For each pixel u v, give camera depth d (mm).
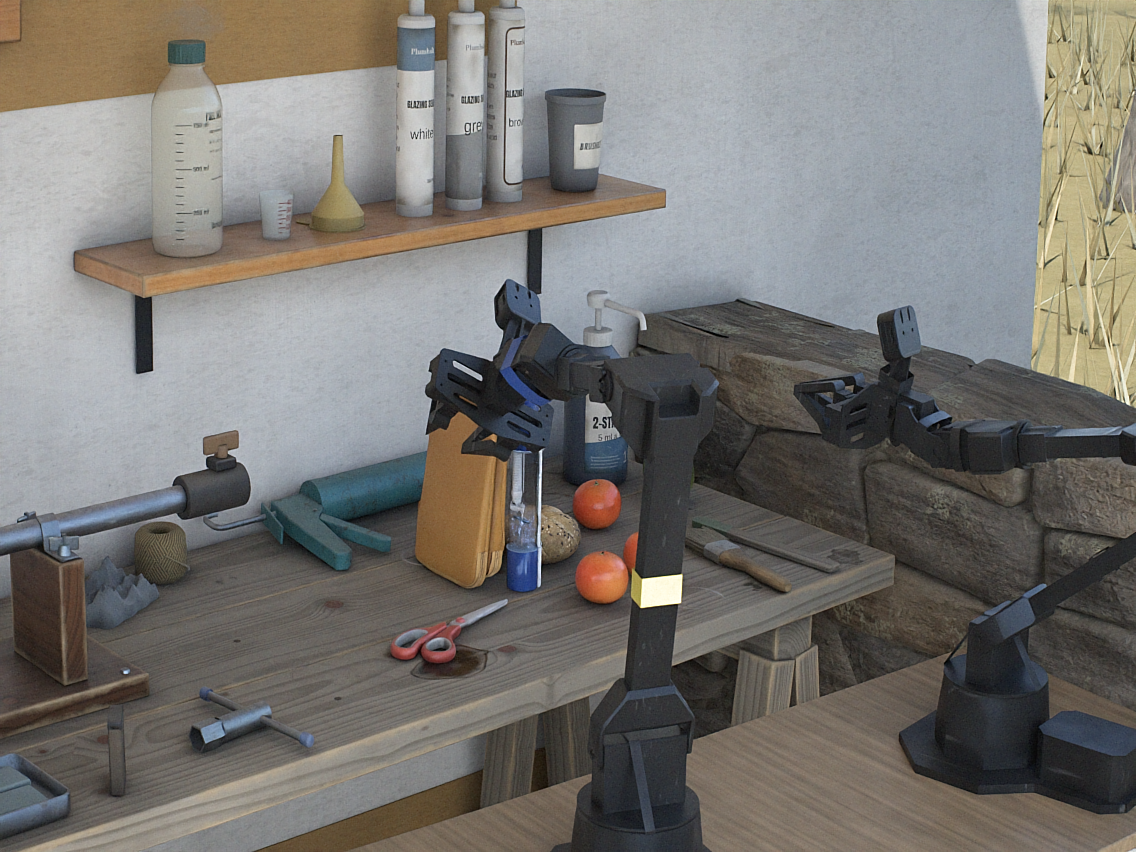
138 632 2589
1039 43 3966
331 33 2894
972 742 2485
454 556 2762
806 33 3528
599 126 3077
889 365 2572
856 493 3059
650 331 3337
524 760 3206
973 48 3833
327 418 2996
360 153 2962
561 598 2739
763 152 3503
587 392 2305
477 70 2917
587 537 2950
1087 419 2939
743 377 3201
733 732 2591
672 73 3337
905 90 3721
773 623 2765
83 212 2682
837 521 3090
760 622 2747
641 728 2163
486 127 3105
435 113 3038
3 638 2551
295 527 2854
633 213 3328
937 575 2978
